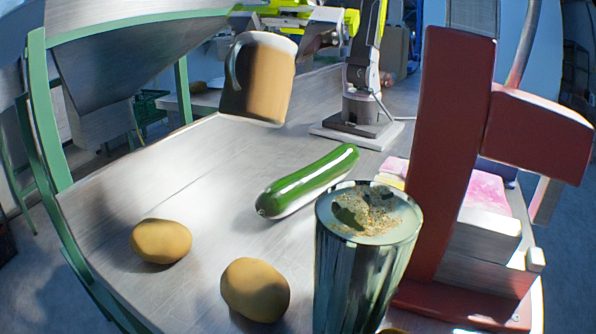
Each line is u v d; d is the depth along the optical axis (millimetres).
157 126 3099
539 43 2243
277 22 367
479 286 263
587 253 1115
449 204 238
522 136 180
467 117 200
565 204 1665
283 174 531
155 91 2411
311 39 321
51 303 964
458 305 256
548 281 1060
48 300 973
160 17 401
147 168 407
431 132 221
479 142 204
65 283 1110
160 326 251
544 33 2131
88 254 329
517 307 232
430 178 238
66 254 760
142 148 397
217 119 526
